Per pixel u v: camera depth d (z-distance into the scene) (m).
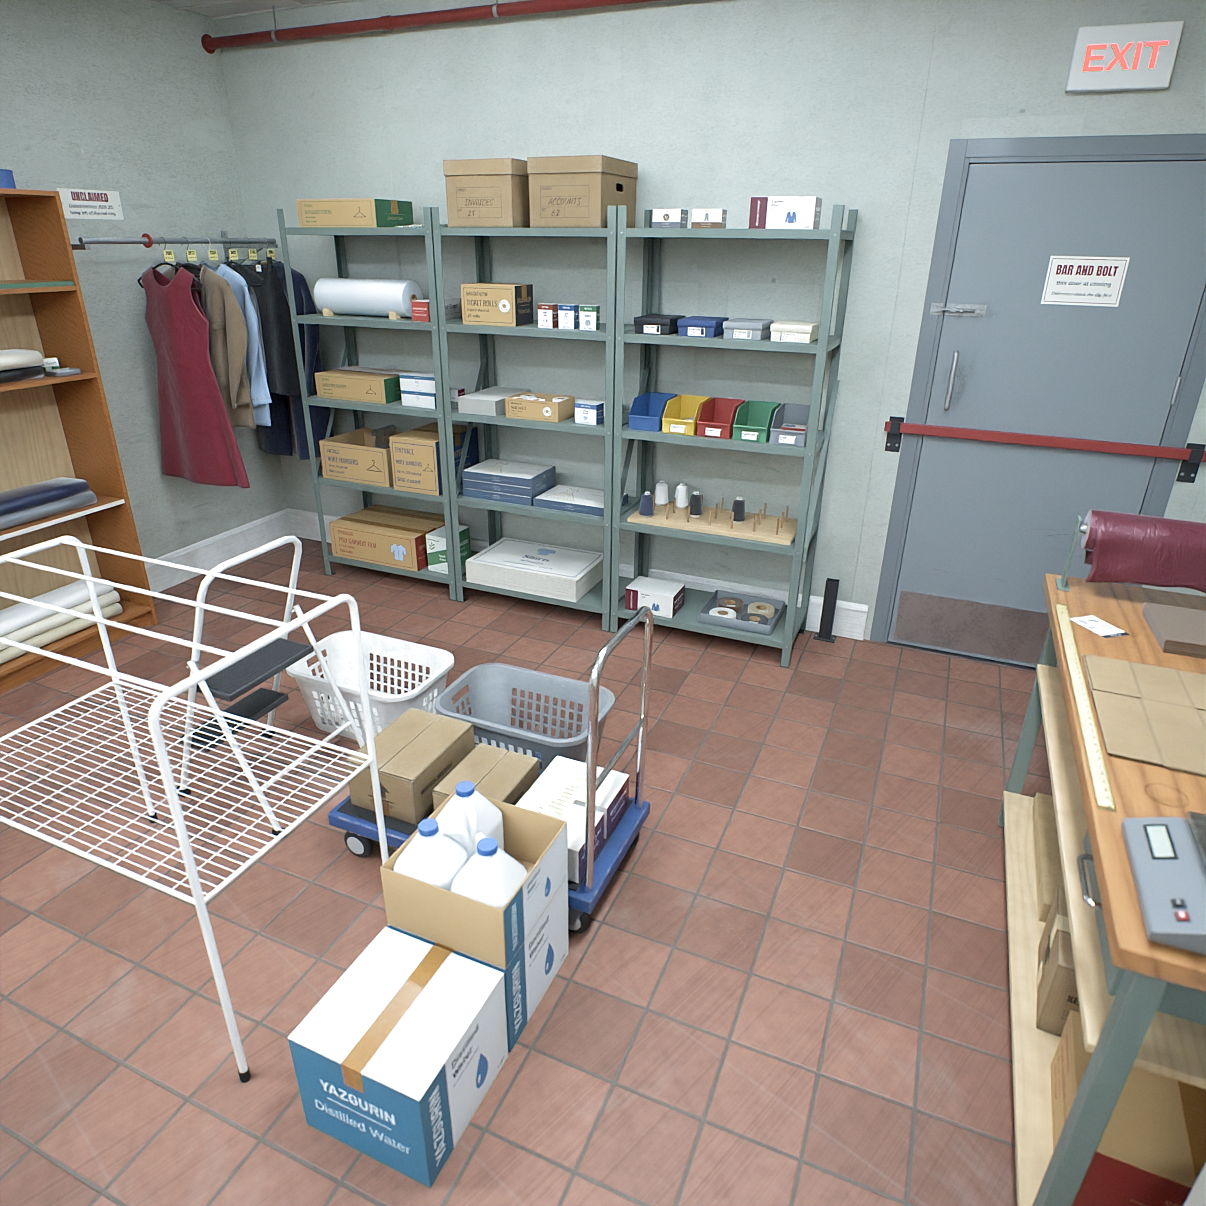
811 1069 1.830
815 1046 1.882
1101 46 2.678
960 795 2.753
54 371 3.349
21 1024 1.905
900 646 3.775
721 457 3.792
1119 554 2.100
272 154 4.153
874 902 2.300
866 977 2.063
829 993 2.017
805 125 3.152
